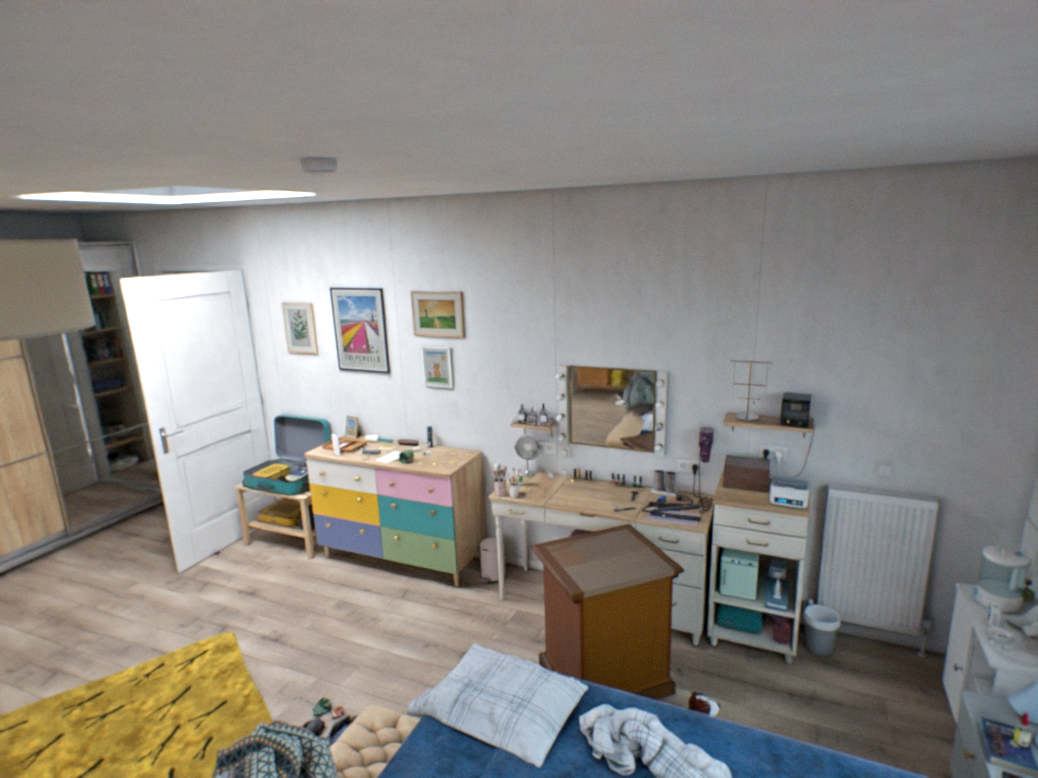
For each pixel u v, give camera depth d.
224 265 4.924
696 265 3.496
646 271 3.616
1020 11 0.770
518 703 2.306
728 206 3.355
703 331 3.571
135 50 0.801
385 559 4.649
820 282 3.270
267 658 3.611
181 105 1.132
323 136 1.519
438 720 2.324
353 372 4.682
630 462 3.958
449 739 2.246
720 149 2.051
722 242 3.412
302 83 0.989
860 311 3.230
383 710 2.654
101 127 1.336
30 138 1.463
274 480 4.609
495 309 4.070
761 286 3.389
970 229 2.965
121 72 0.904
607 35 0.789
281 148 1.707
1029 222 2.875
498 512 3.881
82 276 1.815
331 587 4.307
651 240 3.560
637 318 3.706
